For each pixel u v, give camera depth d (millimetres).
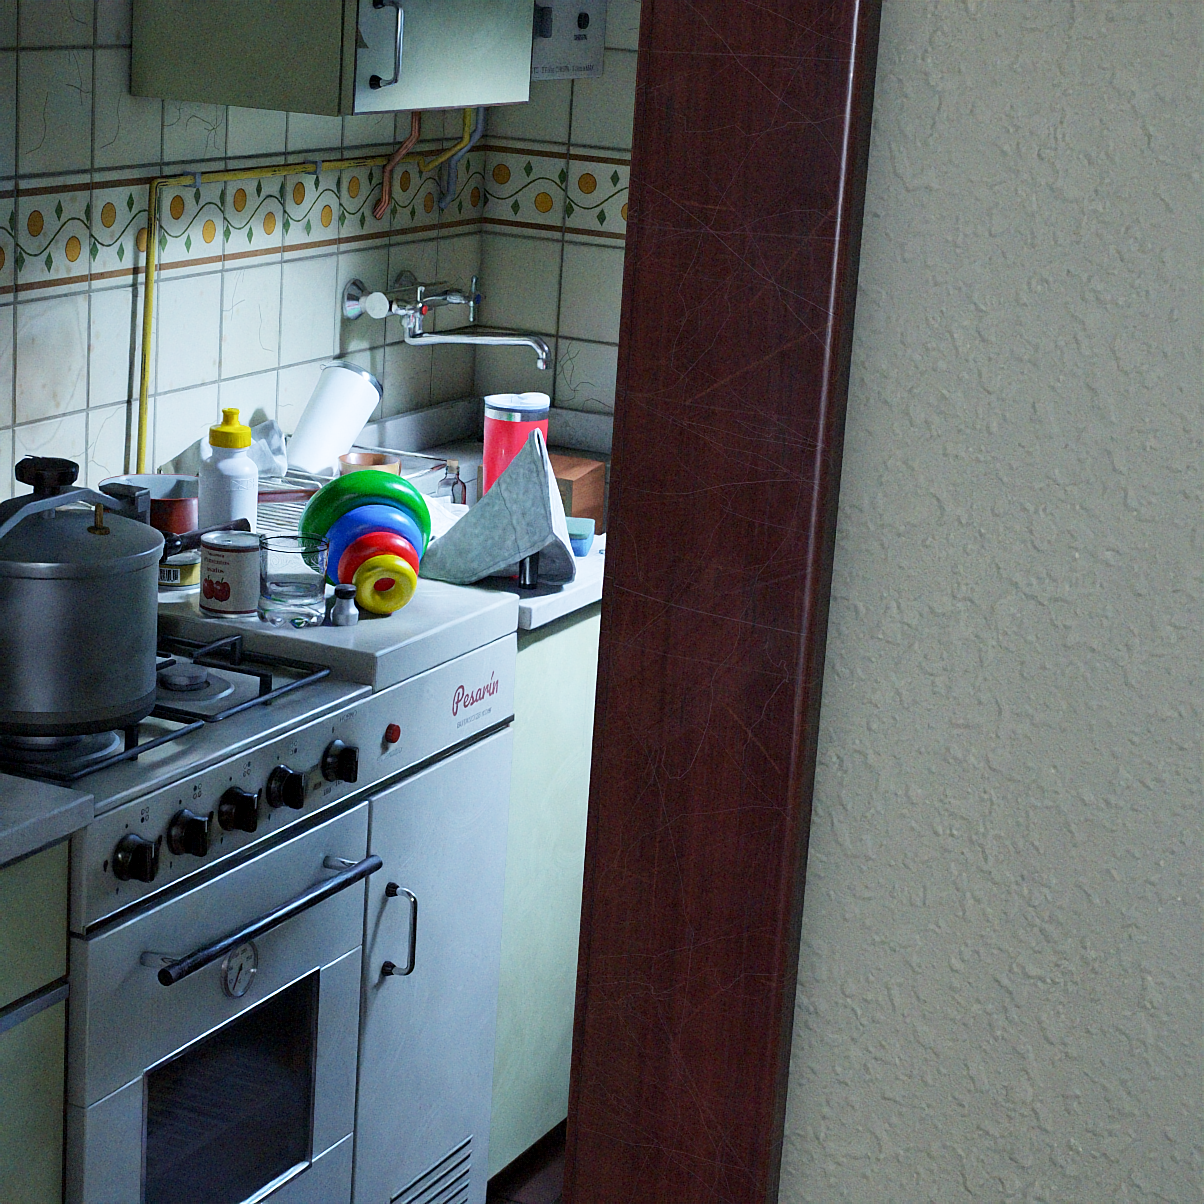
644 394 815
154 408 3592
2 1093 2519
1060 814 795
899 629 806
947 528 793
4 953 2487
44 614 2603
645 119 800
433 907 3231
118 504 2775
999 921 810
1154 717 777
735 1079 843
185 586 3227
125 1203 2715
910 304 785
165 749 2743
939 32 766
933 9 765
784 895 824
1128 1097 803
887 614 806
